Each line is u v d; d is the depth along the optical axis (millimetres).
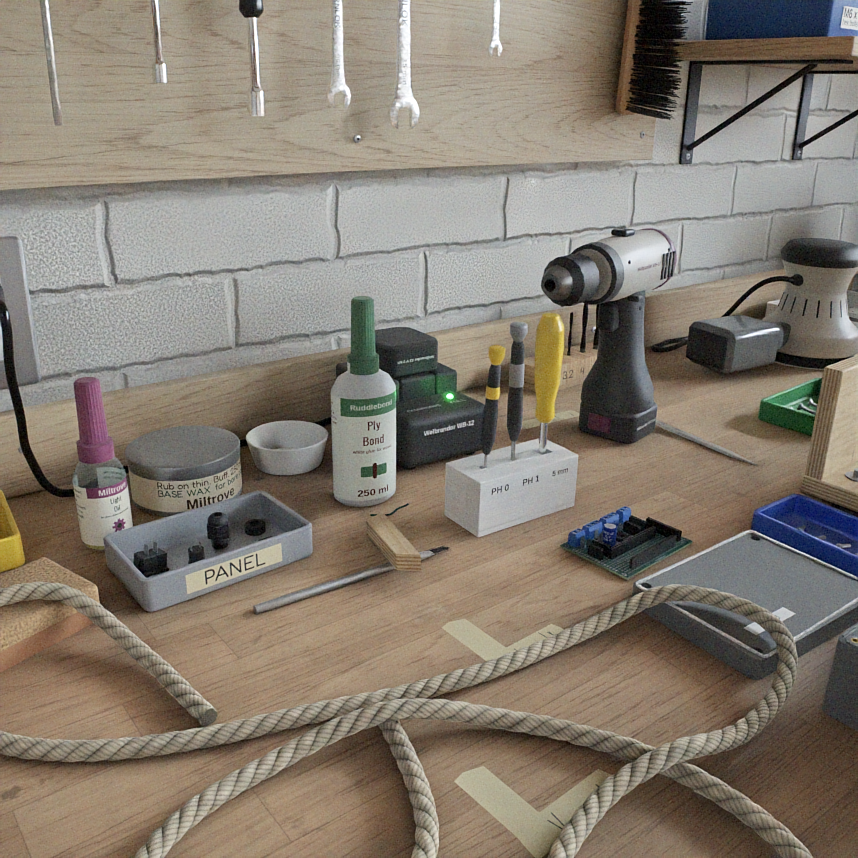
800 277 1040
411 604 550
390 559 586
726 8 980
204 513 620
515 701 462
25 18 598
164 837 360
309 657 496
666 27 906
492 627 527
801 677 483
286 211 808
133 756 413
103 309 730
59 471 699
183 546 607
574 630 507
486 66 856
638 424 806
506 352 975
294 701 459
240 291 803
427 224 913
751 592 542
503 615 539
